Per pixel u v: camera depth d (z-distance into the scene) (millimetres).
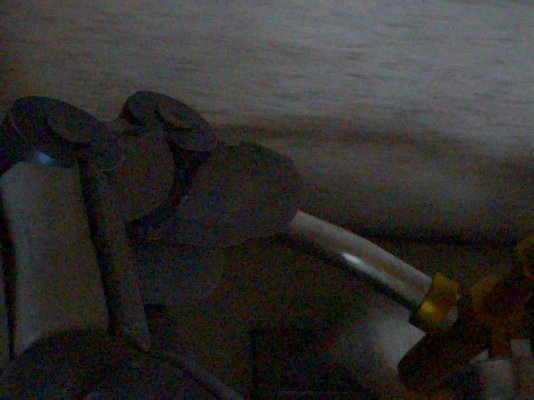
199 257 181
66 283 107
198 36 850
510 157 1051
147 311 1156
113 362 98
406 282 777
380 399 874
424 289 778
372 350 893
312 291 1128
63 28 831
